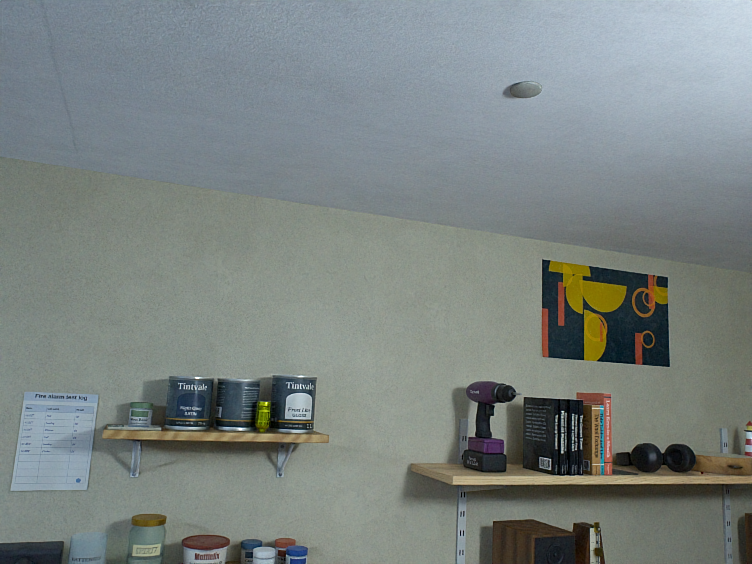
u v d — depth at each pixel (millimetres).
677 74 911
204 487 1469
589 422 1609
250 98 1058
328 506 1568
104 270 1455
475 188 1461
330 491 1575
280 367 1572
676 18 779
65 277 1424
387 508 1622
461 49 874
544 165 1294
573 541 1541
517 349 1827
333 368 1621
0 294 1373
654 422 1971
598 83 948
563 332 1892
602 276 1975
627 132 1115
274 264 1602
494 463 1538
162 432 1294
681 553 1940
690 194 1426
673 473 1724
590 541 1642
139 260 1486
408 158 1294
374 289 1692
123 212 1488
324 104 1066
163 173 1469
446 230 1796
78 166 1450
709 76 912
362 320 1667
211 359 1514
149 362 1463
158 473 1438
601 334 1943
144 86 1034
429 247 1769
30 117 1185
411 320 1718
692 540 1962
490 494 1733
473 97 1014
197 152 1322
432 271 1762
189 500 1454
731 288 2170
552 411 1571
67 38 899
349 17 812
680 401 2021
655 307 2036
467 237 1818
